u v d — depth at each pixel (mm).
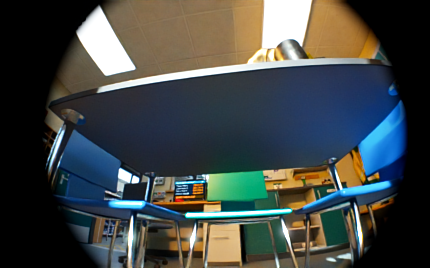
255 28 1950
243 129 575
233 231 1792
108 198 6326
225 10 1754
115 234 674
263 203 2170
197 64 2384
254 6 1717
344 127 583
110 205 378
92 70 2314
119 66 2274
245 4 1702
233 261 1655
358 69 356
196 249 2284
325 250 1797
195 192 2544
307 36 2024
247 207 978
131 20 1765
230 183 1091
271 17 1796
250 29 1961
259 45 2154
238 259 1631
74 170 566
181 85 396
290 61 365
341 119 538
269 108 482
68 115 449
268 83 400
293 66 356
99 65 2215
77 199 390
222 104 460
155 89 403
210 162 831
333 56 2270
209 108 473
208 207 1966
